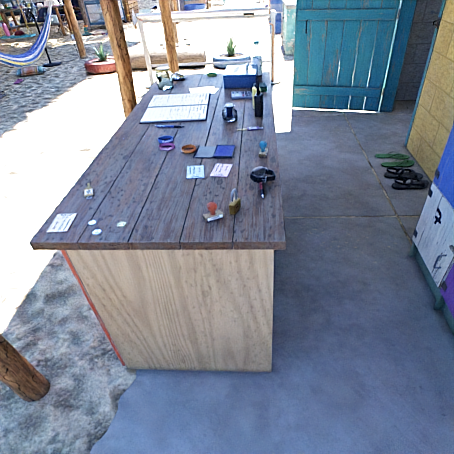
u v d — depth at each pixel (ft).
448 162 5.485
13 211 9.231
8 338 6.089
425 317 6.024
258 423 4.786
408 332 5.807
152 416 4.923
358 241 7.663
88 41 28.651
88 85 18.339
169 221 3.746
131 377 5.404
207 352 5.073
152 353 5.163
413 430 4.613
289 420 4.798
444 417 4.720
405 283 6.652
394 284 6.647
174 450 4.562
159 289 4.175
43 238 3.613
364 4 11.304
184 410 4.972
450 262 5.460
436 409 4.810
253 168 4.571
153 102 6.670
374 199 8.893
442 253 5.703
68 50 26.037
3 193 9.997
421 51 13.177
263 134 5.399
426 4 12.186
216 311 4.411
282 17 21.912
